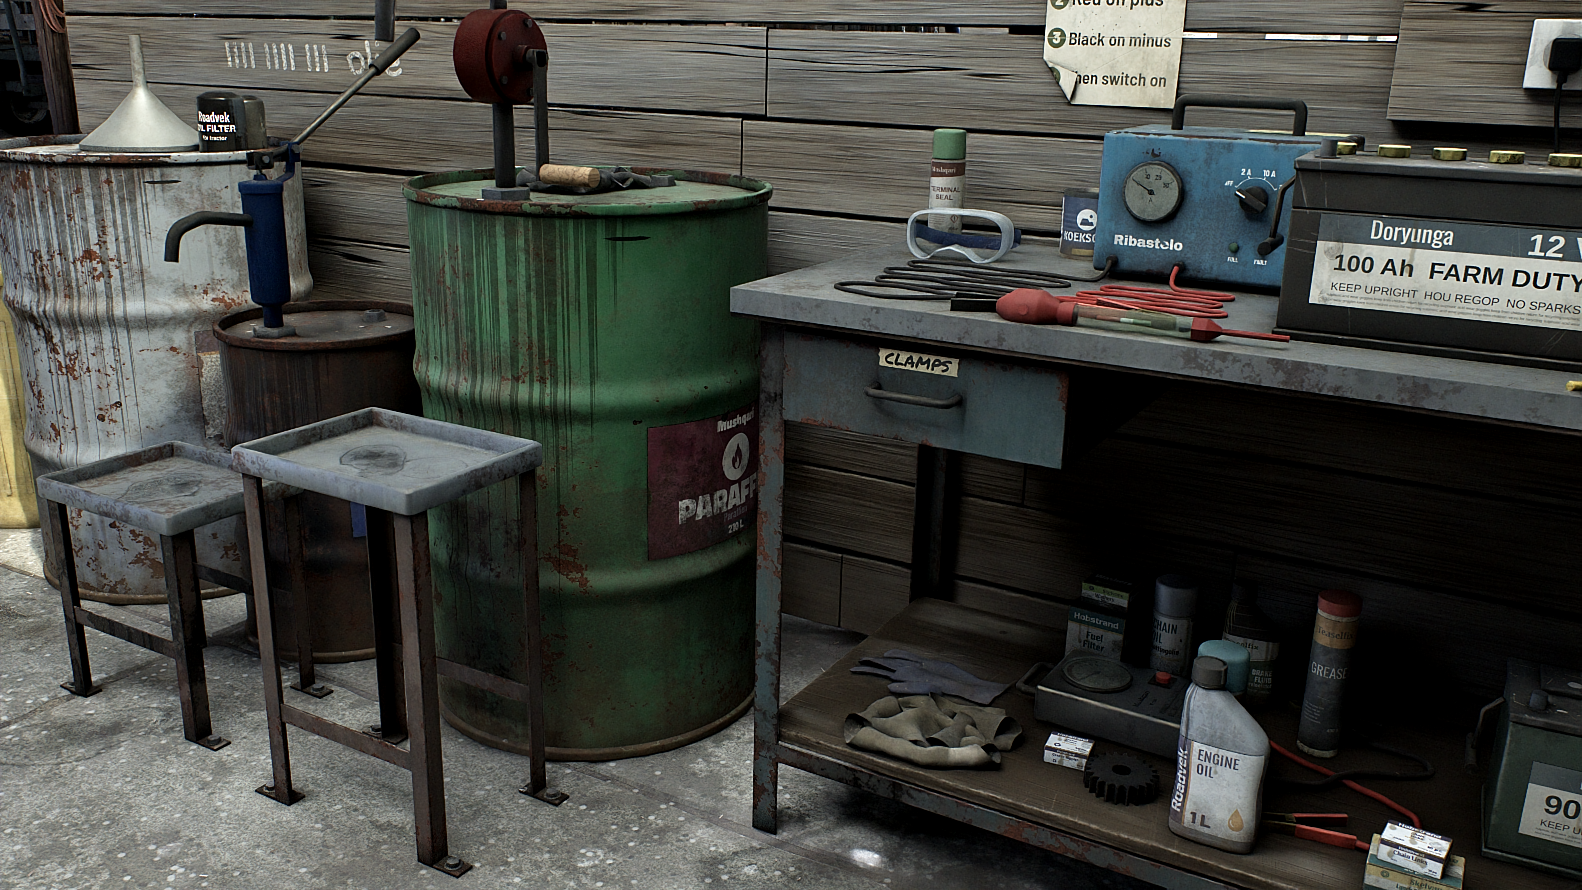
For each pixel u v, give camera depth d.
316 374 2.265
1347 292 1.425
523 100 1.908
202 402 2.575
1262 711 1.965
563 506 1.989
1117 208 1.784
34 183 2.415
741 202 1.985
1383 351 1.417
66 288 2.463
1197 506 2.102
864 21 2.185
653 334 1.941
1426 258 1.381
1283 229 1.685
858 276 1.795
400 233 2.834
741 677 2.250
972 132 2.218
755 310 1.683
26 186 2.423
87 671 2.293
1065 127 2.061
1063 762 1.799
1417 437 1.914
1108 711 1.847
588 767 2.102
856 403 1.671
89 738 2.142
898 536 2.394
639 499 2.008
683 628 2.107
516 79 1.888
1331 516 2.002
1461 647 1.954
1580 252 1.314
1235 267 1.726
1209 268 1.743
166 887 1.777
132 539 2.610
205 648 2.462
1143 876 1.639
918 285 1.719
